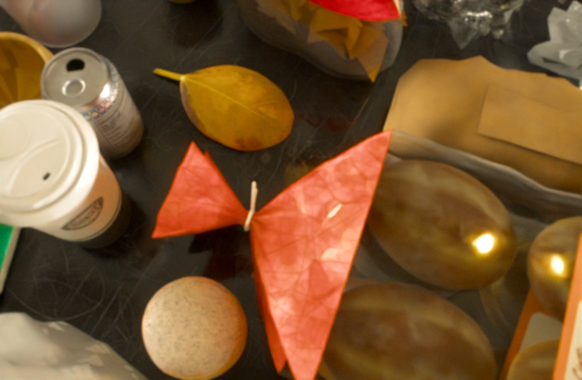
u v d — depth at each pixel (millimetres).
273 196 544
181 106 571
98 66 450
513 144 454
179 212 386
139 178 547
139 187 544
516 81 474
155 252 525
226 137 554
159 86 577
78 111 442
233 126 555
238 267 522
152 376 492
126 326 504
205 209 389
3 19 598
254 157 556
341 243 383
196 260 524
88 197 403
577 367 356
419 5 614
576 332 363
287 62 588
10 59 546
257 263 396
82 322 504
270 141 559
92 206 420
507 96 464
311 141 562
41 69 549
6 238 518
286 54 591
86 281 515
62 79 446
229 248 528
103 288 514
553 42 604
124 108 481
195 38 595
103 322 505
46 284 514
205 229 400
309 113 571
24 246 524
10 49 535
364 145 414
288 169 552
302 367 361
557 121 458
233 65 586
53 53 586
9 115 379
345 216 389
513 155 458
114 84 454
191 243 528
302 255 385
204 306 441
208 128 556
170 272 520
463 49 598
